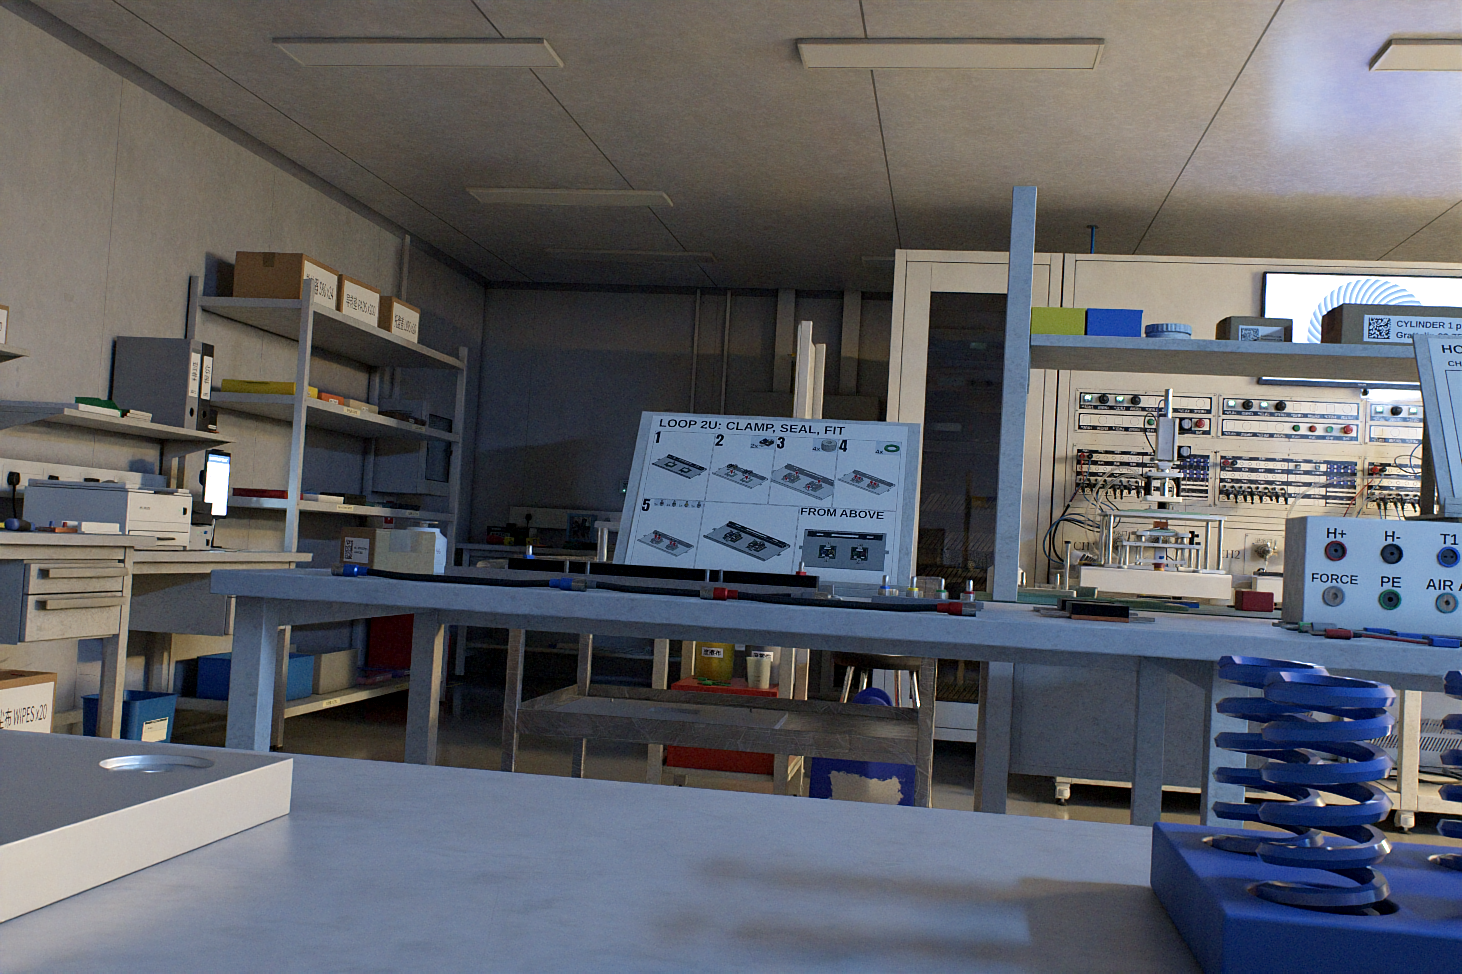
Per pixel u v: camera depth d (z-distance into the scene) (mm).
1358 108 4775
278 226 6267
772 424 2327
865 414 8380
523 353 8953
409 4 4329
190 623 4914
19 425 4607
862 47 4427
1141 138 5244
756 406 8483
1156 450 5423
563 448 8881
